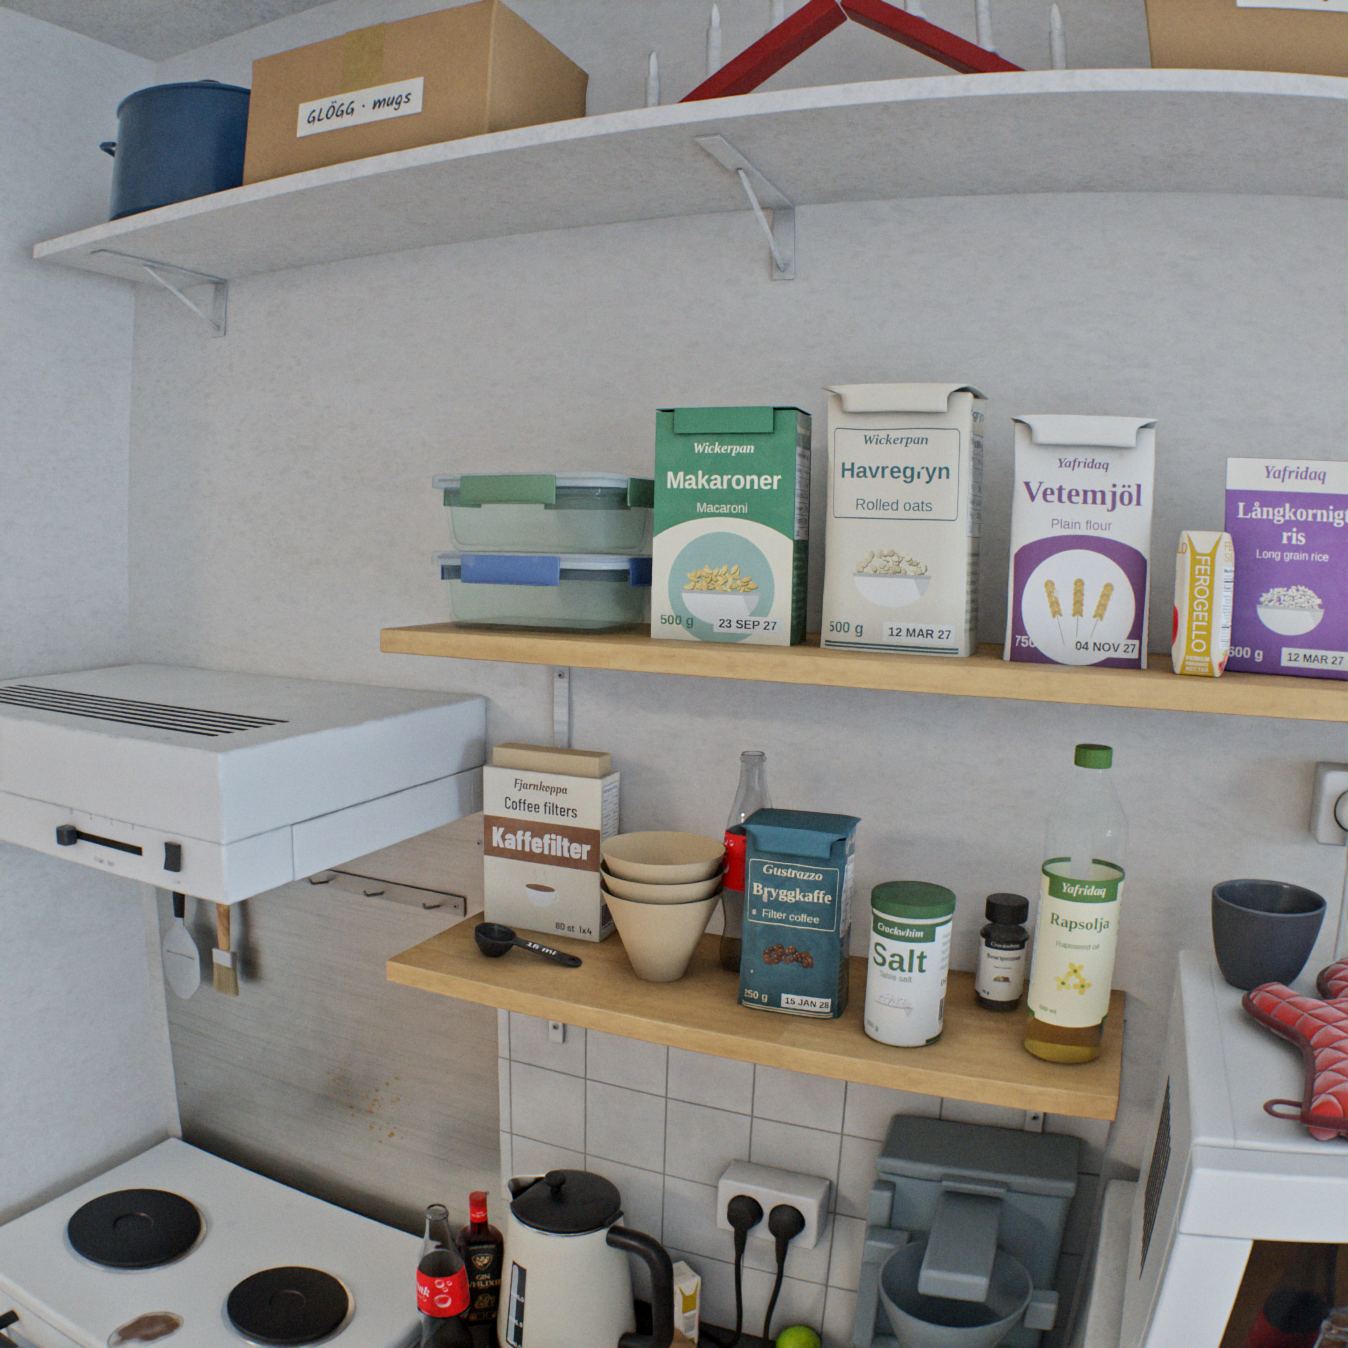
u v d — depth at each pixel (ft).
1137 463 2.543
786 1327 3.681
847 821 3.041
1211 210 2.865
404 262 3.999
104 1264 3.723
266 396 4.323
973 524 2.847
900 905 2.776
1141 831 3.109
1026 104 2.405
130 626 4.766
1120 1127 3.180
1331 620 2.417
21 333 4.081
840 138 2.749
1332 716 2.223
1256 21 2.170
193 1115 4.891
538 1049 4.003
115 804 2.975
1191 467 2.970
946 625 2.777
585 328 3.715
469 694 4.025
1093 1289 2.523
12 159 3.888
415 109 3.095
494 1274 3.744
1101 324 3.036
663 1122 3.814
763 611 2.997
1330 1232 1.545
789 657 2.741
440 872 4.125
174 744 2.864
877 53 3.219
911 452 2.779
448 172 3.095
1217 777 3.006
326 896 4.375
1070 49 2.973
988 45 2.816
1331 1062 1.806
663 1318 3.346
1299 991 2.358
